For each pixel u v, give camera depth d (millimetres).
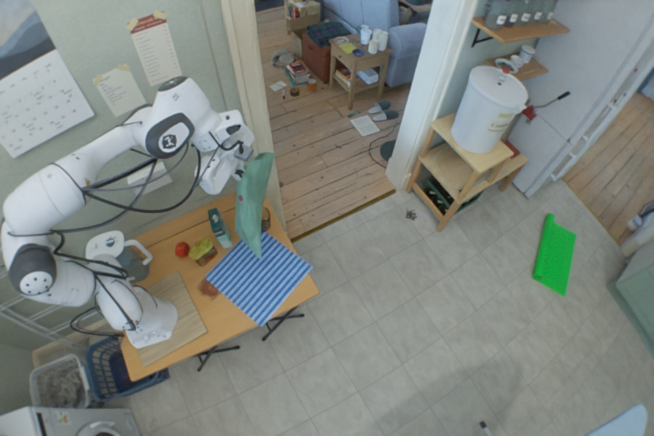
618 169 2579
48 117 679
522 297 1884
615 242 2107
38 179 450
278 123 2699
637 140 2883
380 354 1710
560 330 1743
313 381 1624
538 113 1888
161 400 1510
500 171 1956
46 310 1184
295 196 2291
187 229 1296
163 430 1416
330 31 2747
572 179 2465
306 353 1710
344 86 2713
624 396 1431
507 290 1914
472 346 1722
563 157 1841
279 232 1293
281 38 3533
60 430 837
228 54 872
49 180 457
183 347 1027
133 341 1005
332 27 2770
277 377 1630
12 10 437
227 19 756
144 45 710
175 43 756
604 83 1360
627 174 2549
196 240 1262
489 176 1862
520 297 1884
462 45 1328
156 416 1455
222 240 1181
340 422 1501
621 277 1749
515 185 2399
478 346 1720
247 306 1122
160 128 574
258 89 1016
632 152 2749
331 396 1579
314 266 2005
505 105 1296
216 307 1116
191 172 1169
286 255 1238
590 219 2230
